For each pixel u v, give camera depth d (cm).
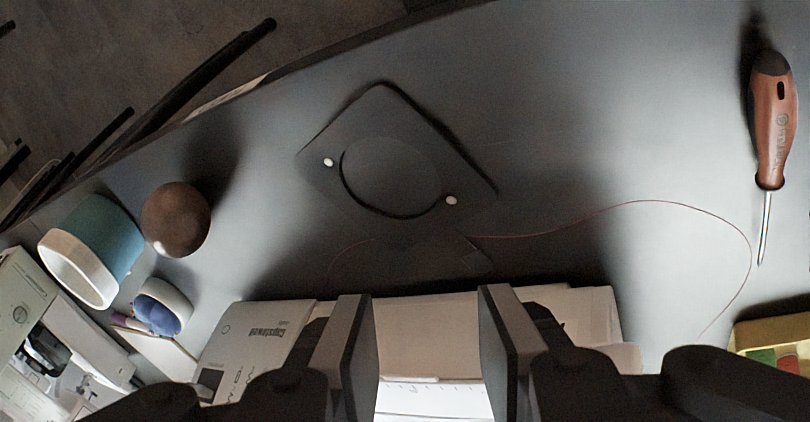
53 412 65.8
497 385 7.9
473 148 25.4
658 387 5.6
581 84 20.7
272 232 36.4
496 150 25.0
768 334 26.0
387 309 34.7
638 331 32.4
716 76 17.9
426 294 36.2
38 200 107.1
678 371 5.2
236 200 34.8
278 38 107.8
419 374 28.1
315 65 24.3
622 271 28.5
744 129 19.0
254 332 39.5
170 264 46.7
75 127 159.1
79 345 72.6
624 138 22.0
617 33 18.4
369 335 9.4
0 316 58.5
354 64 23.6
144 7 109.4
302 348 8.4
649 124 20.9
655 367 35.2
